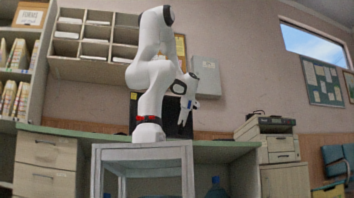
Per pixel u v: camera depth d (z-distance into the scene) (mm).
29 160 1201
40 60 1718
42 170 1208
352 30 3743
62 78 1999
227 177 1991
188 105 1582
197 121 2248
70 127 1902
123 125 2037
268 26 2992
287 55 2912
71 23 1877
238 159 1875
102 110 2041
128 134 1849
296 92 2739
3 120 1433
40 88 1776
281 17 3206
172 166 1187
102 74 1979
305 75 2879
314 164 2446
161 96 1140
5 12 1947
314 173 2404
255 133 1840
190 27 2608
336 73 3145
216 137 2233
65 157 1277
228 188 1959
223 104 2386
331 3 3272
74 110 1969
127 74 1173
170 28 1445
